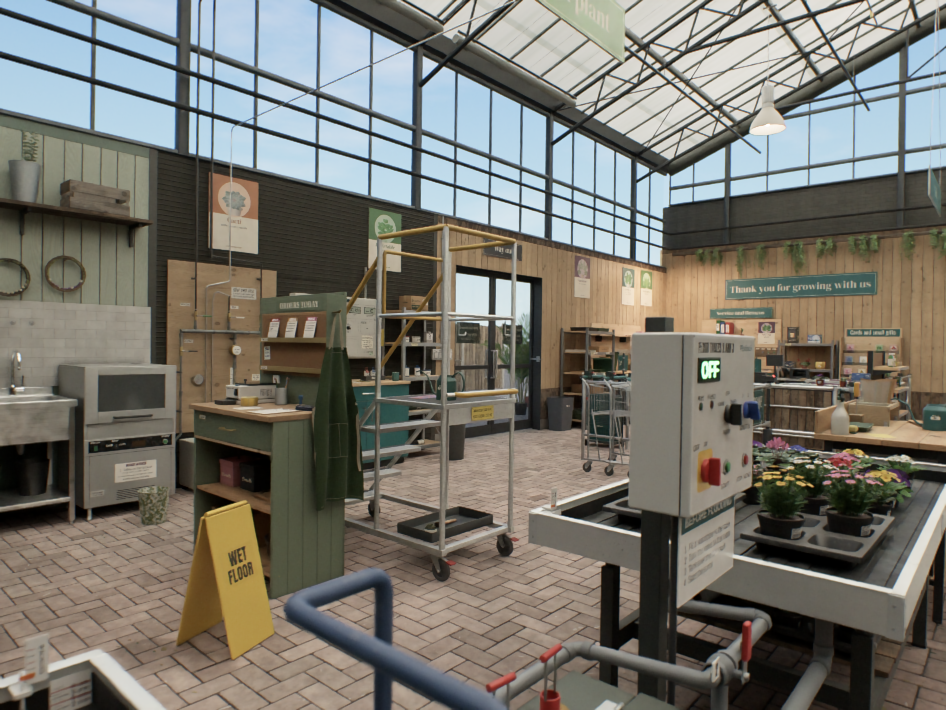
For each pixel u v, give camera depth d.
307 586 3.368
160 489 4.633
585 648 1.367
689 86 10.279
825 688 1.842
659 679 1.417
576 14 3.057
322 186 6.727
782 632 2.060
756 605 2.354
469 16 7.722
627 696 1.237
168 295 5.493
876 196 10.811
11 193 4.628
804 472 2.132
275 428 3.204
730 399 1.351
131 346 5.275
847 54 10.748
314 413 3.346
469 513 4.111
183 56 5.568
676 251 13.114
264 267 6.214
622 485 2.436
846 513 1.857
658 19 8.652
